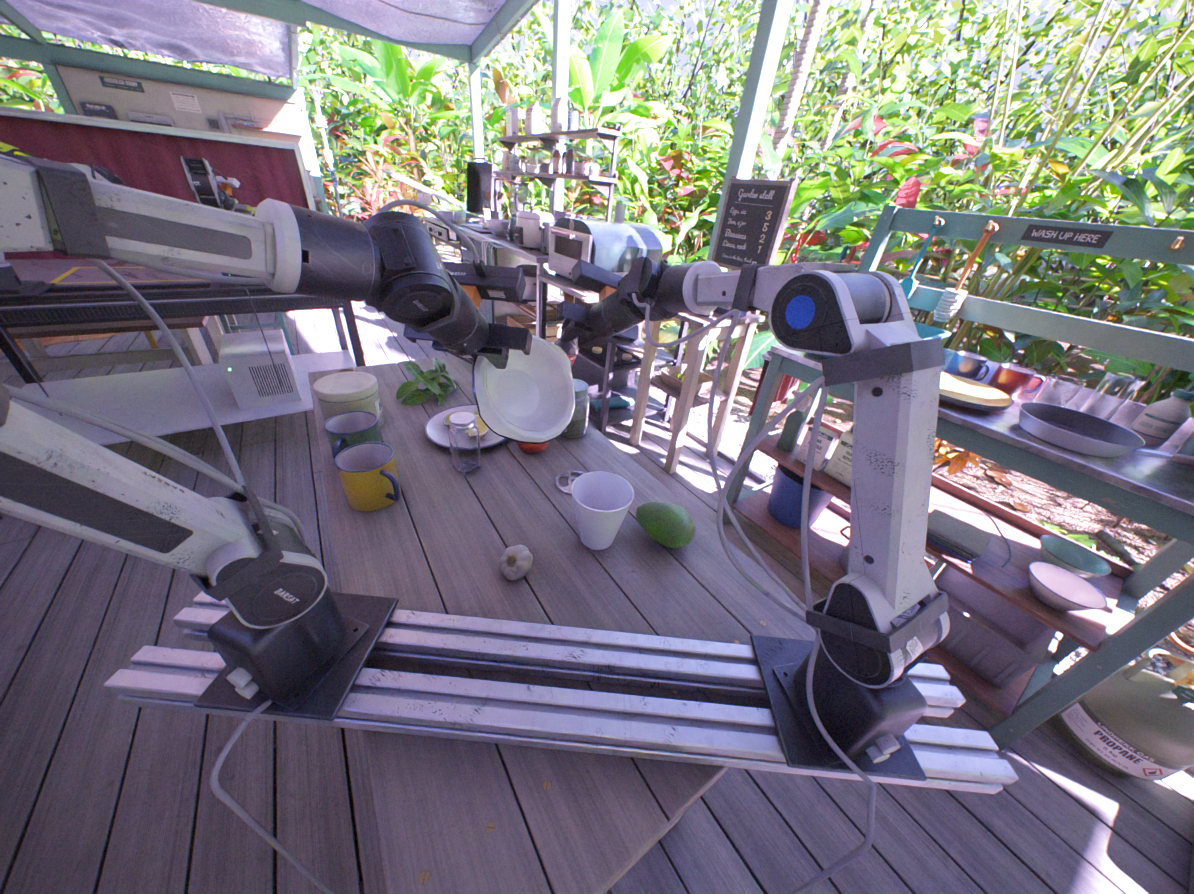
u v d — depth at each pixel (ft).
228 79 14.298
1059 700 3.377
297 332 11.486
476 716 1.253
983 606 4.587
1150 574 3.611
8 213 0.585
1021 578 3.690
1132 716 3.454
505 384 1.925
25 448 0.691
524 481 2.479
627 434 8.251
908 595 1.083
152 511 0.851
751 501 6.042
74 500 0.759
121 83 13.105
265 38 12.515
